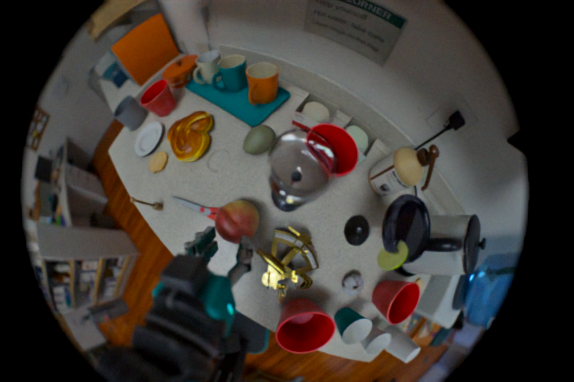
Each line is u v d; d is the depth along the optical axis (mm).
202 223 333
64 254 260
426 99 190
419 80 170
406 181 235
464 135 153
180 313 74
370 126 372
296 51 313
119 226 1171
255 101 373
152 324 58
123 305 895
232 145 376
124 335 785
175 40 443
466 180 207
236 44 377
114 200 1235
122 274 910
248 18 257
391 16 94
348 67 273
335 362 871
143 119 397
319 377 810
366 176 361
